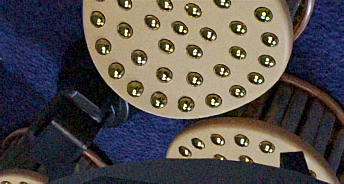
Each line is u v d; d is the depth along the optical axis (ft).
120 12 0.802
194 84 0.819
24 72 1.128
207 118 0.902
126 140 1.141
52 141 0.936
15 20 1.055
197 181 0.277
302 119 0.943
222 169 0.290
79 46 1.014
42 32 1.049
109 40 0.824
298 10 0.830
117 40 0.821
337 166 0.883
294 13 0.764
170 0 0.761
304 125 0.873
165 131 1.090
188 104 0.833
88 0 0.812
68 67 1.003
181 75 0.821
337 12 0.824
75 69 0.997
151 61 0.821
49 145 0.945
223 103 0.830
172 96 0.836
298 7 0.828
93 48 0.832
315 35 0.860
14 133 1.217
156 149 1.127
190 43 0.790
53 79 1.110
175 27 0.778
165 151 1.122
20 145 1.181
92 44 0.831
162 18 0.782
